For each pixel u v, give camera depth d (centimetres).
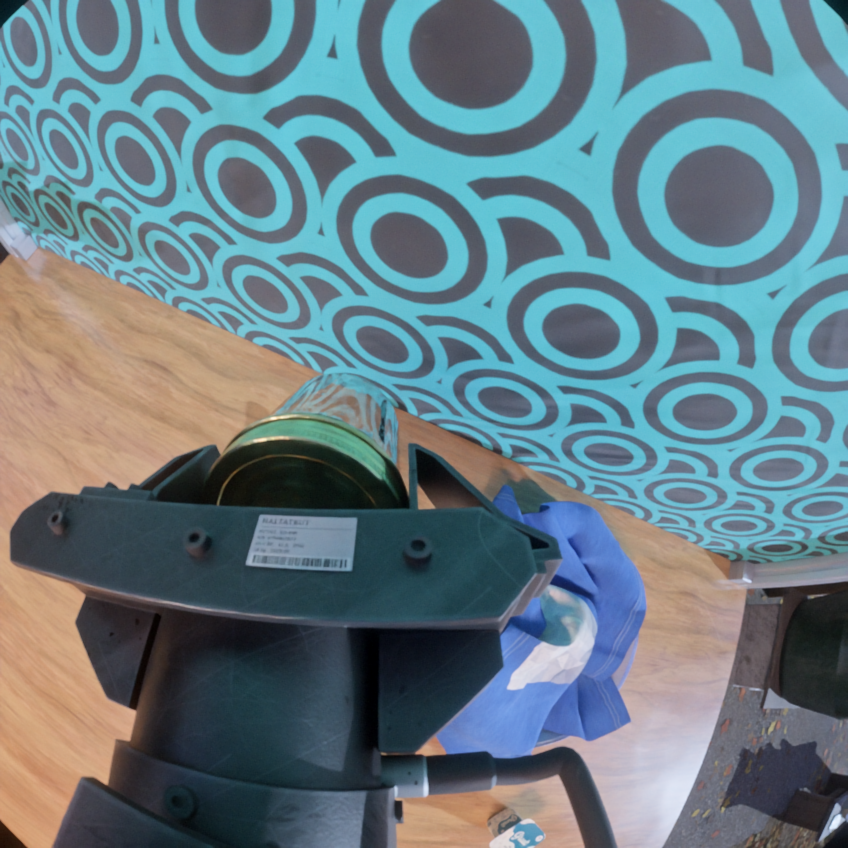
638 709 40.7
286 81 14.2
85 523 5.5
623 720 32.5
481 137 15.0
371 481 10.9
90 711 25.2
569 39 9.3
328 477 10.9
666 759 38.2
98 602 7.0
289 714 5.0
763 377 19.6
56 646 26.7
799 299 13.7
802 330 15.1
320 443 10.4
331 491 11.1
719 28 6.0
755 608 117.6
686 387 24.3
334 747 5.1
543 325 25.4
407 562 5.6
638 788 35.8
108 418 37.7
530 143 14.4
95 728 24.5
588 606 36.5
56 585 29.3
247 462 10.4
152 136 18.7
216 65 13.3
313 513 6.2
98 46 10.8
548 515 37.8
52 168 22.8
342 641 6.8
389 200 20.4
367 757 5.5
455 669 6.9
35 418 34.4
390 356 36.9
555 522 37.8
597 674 38.4
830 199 8.7
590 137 12.9
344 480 11.0
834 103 5.3
